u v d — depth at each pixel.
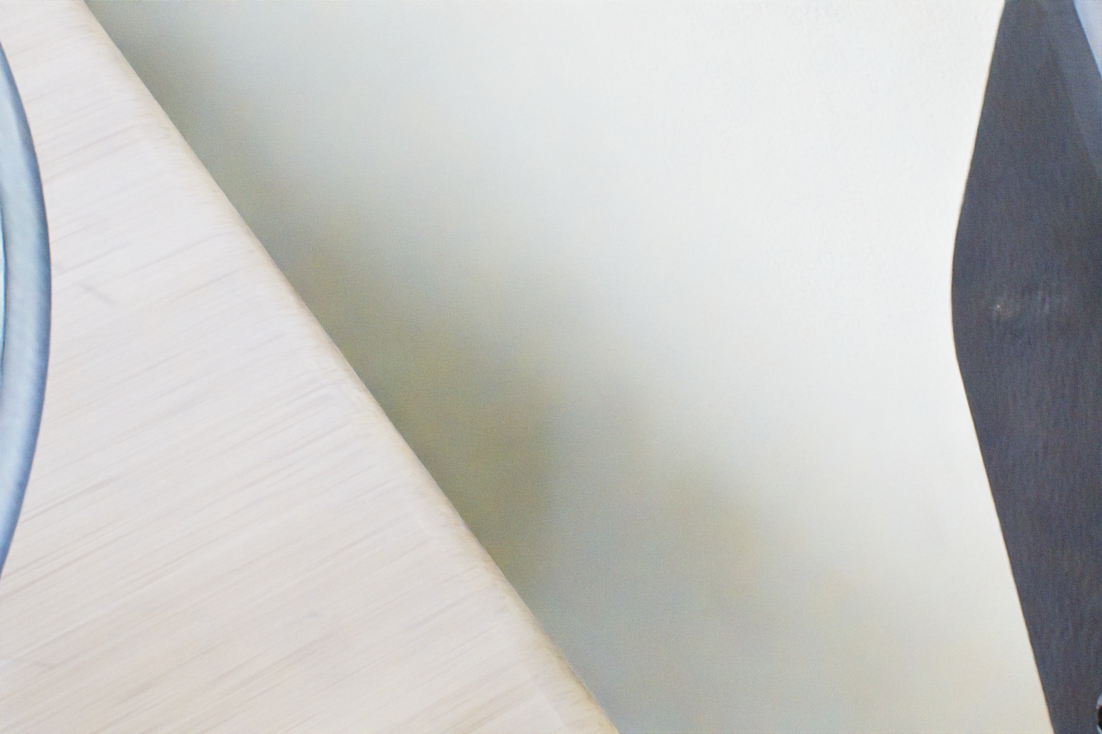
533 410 0.518
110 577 0.408
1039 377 0.106
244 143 0.602
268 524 0.416
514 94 0.455
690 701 0.517
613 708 0.559
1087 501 0.099
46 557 0.409
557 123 0.445
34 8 0.472
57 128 0.457
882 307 0.375
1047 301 0.105
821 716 0.463
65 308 0.436
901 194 0.356
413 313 0.554
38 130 0.457
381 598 0.411
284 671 0.402
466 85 0.472
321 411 0.430
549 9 0.426
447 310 0.535
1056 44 0.104
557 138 0.447
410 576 0.414
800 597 0.447
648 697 0.537
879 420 0.392
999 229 0.113
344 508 0.420
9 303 0.374
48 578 0.407
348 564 0.414
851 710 0.451
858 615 0.430
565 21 0.423
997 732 0.406
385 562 0.415
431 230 0.522
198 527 0.415
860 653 0.437
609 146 0.431
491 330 0.518
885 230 0.364
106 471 0.419
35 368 0.367
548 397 0.508
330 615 0.408
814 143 0.371
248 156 0.604
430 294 0.540
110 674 0.399
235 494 0.419
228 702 0.398
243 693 0.399
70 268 0.441
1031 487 0.108
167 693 0.398
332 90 0.534
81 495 0.416
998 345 0.114
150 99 0.468
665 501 0.480
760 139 0.384
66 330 0.433
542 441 0.522
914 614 0.412
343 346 0.608
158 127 0.461
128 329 0.435
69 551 0.410
